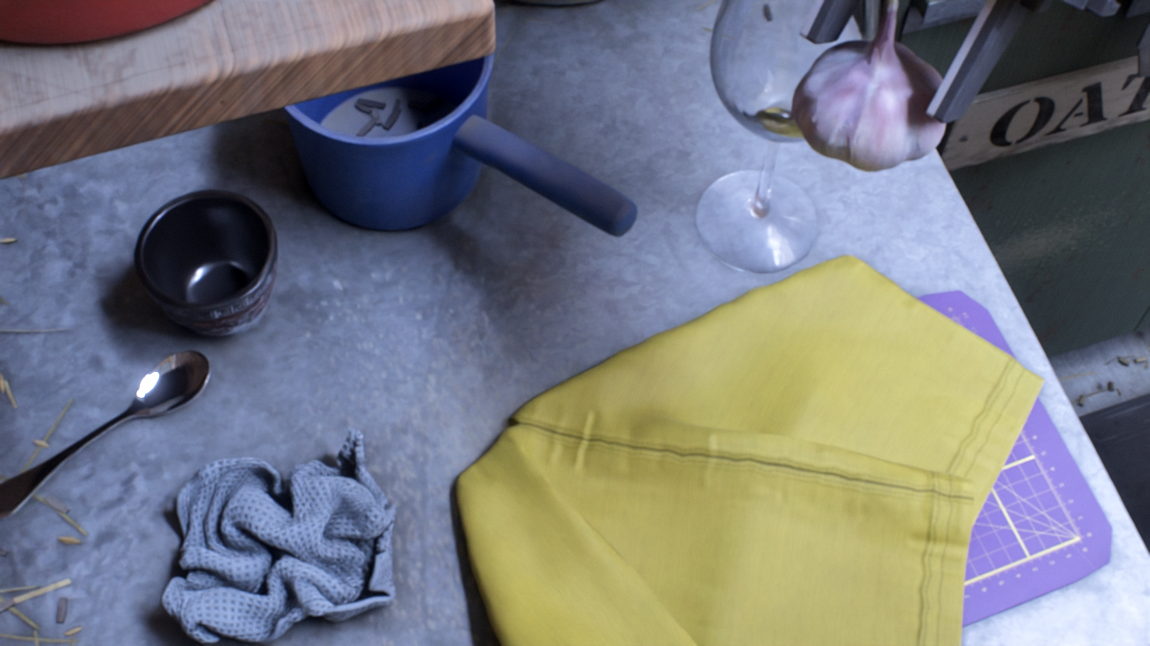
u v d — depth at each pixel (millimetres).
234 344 869
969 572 809
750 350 864
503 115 948
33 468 825
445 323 878
